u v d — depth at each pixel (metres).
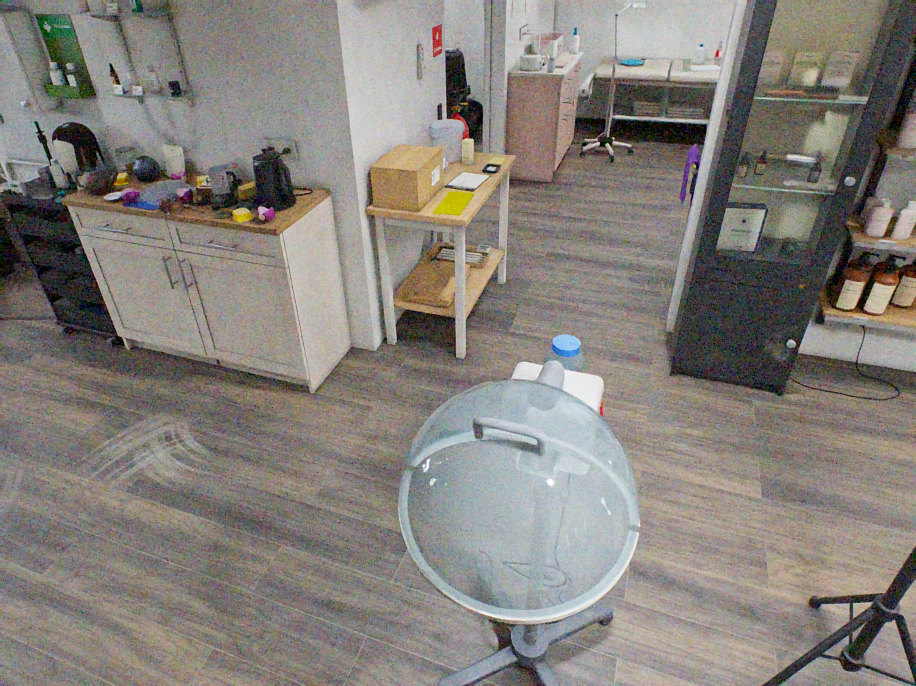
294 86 2.564
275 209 2.573
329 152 2.673
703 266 2.605
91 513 2.393
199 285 2.815
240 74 2.628
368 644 1.914
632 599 2.003
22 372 3.191
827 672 1.789
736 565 2.091
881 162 2.481
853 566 2.070
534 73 4.721
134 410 2.900
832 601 1.803
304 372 2.859
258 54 2.546
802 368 2.959
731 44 2.470
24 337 3.471
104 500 2.446
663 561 2.115
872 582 2.019
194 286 2.820
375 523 2.298
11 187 3.021
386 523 2.296
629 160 5.512
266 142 2.751
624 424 2.687
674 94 6.065
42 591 2.116
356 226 2.833
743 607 1.965
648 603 1.990
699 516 2.265
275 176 2.526
